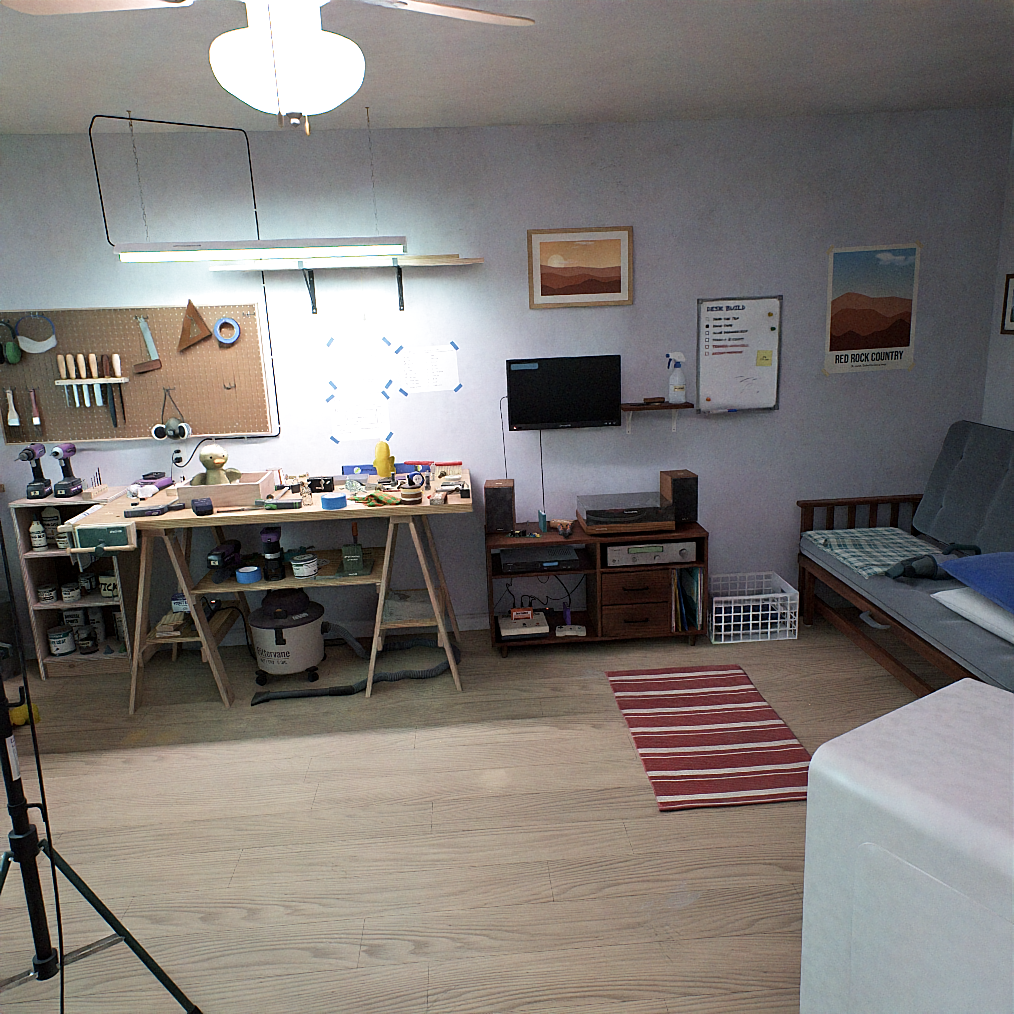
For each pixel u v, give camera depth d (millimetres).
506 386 4132
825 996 1541
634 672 3807
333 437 4131
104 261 3875
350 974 2173
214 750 3303
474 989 2109
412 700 3646
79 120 3503
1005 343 4129
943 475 4129
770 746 3157
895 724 1553
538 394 4067
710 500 4342
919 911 1339
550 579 4382
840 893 1471
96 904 1933
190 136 3779
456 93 3246
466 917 2352
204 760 3233
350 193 3878
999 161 4049
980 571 2997
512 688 3720
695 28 2589
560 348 4108
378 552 3977
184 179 3818
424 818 2808
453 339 4062
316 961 2221
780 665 3849
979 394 4309
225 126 3682
